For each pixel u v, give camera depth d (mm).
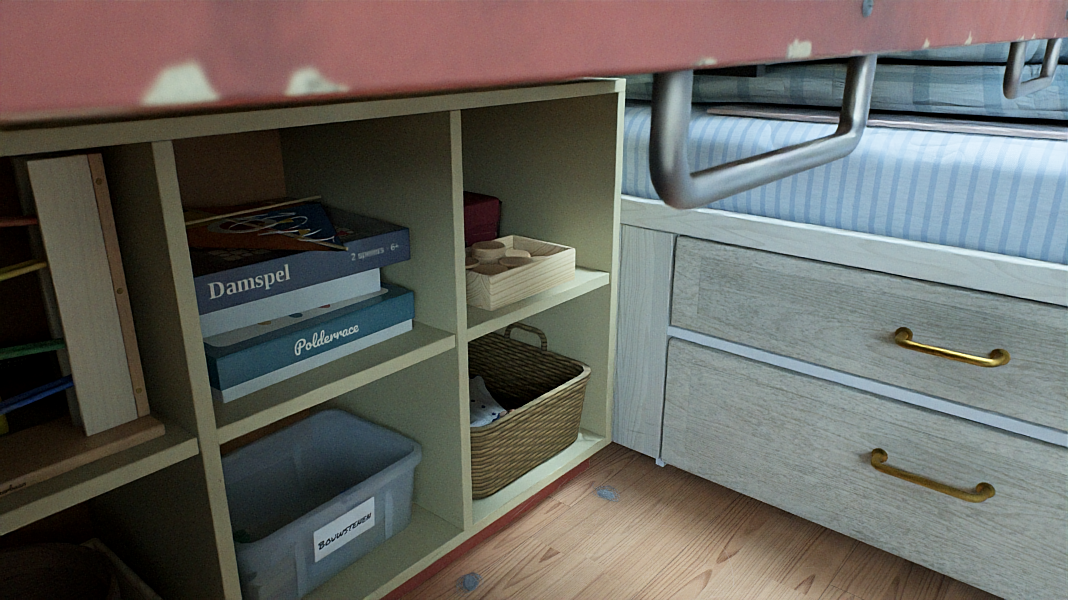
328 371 872
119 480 685
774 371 1151
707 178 214
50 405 794
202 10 88
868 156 1020
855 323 1051
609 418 1316
